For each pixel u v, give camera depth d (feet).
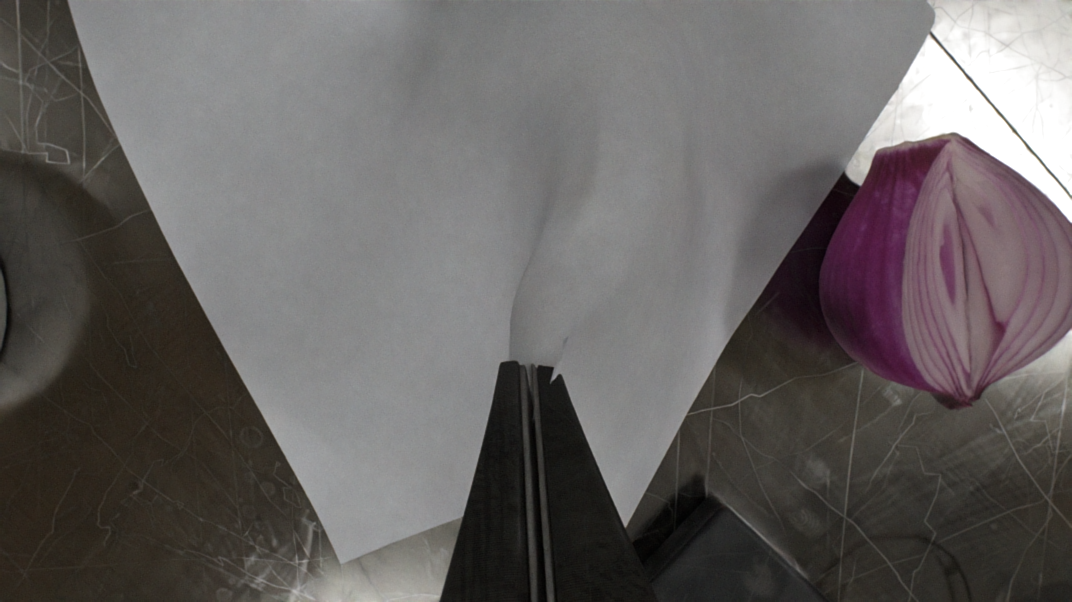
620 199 0.525
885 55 0.861
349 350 0.841
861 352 0.762
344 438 0.853
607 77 0.584
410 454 0.835
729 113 0.816
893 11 0.862
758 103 0.841
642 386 0.676
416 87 0.760
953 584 0.933
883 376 0.776
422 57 0.769
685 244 0.668
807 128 0.863
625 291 0.527
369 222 0.811
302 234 0.836
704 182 0.733
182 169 0.823
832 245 0.782
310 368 0.850
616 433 0.657
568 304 0.488
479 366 0.777
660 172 0.555
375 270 0.819
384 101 0.797
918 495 0.919
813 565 0.918
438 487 0.824
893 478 0.915
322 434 0.856
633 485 0.755
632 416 0.681
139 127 0.809
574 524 0.372
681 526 0.891
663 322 0.667
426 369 0.814
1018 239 0.726
